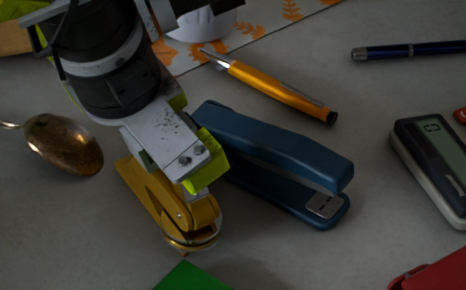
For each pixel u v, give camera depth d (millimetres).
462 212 891
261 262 878
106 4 675
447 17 1073
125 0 695
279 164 889
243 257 880
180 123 745
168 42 1034
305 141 887
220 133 910
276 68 1018
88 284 858
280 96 983
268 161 895
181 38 1025
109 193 917
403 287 811
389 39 1049
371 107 991
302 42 1042
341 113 985
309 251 886
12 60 1013
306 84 1007
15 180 922
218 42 1036
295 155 878
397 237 898
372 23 1063
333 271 874
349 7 1077
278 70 1017
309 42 1043
